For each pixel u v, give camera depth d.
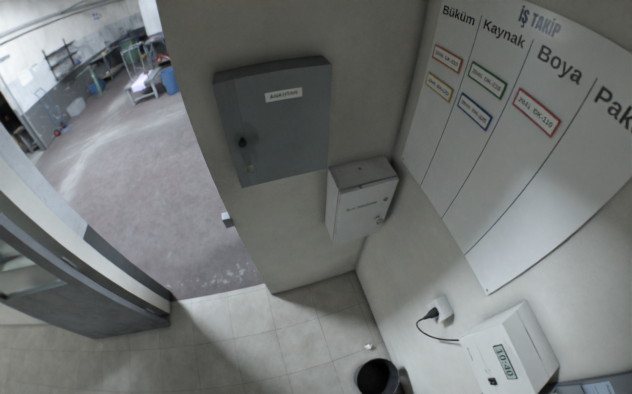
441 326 0.751
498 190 0.447
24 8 1.687
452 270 0.668
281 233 1.072
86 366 0.997
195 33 0.400
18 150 0.425
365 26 0.512
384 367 1.223
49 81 2.909
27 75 2.210
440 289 0.744
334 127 0.731
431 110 0.623
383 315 1.357
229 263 1.798
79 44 3.841
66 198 2.124
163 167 2.524
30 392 0.630
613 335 0.164
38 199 0.521
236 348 1.363
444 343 0.734
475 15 0.366
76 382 0.880
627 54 0.118
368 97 0.684
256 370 1.275
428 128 0.659
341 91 0.641
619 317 0.160
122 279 1.022
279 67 0.482
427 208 0.763
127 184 2.328
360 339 1.443
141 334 1.304
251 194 0.826
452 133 0.564
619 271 0.174
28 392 0.620
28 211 0.459
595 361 0.186
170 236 1.919
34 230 0.505
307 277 1.596
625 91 0.138
